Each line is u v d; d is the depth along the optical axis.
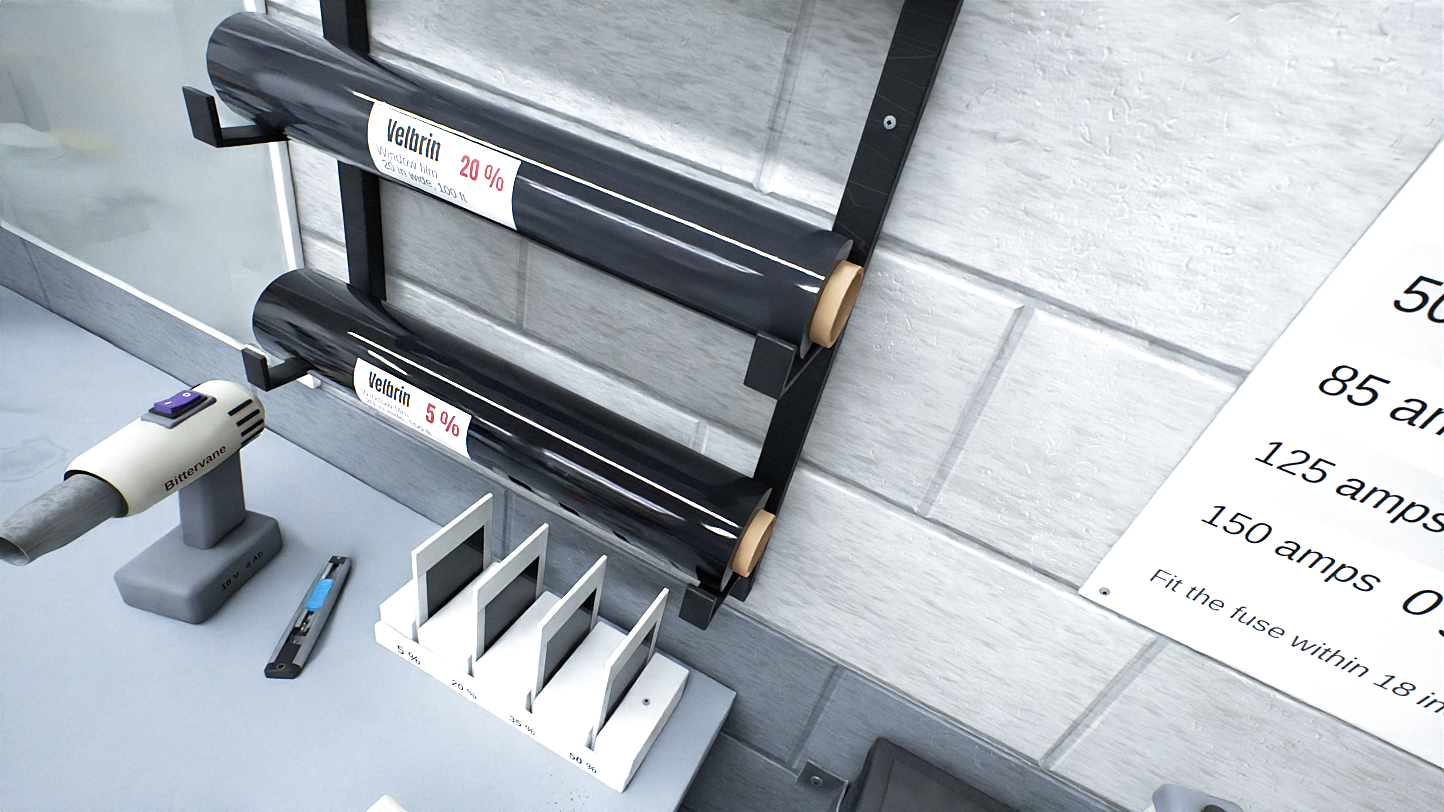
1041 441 0.491
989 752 0.649
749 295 0.399
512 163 0.430
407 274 0.675
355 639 0.696
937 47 0.390
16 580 0.668
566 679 0.662
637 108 0.500
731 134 0.481
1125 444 0.468
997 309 0.462
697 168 0.503
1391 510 0.417
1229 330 0.412
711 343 0.567
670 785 0.653
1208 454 0.444
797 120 0.459
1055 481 0.500
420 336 0.582
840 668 0.678
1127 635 0.533
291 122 0.486
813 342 0.439
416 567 0.626
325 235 0.697
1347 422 0.405
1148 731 0.565
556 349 0.639
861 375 0.525
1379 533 0.425
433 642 0.667
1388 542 0.425
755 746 0.794
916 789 0.624
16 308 0.978
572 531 0.751
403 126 0.449
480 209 0.455
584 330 0.615
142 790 0.555
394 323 0.588
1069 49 0.382
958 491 0.536
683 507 0.508
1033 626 0.565
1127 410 0.457
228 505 0.686
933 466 0.535
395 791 0.594
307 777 0.587
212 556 0.679
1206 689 0.527
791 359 0.387
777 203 0.490
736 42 0.452
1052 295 0.444
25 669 0.607
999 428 0.499
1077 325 0.446
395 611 0.677
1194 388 0.435
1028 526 0.525
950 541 0.560
